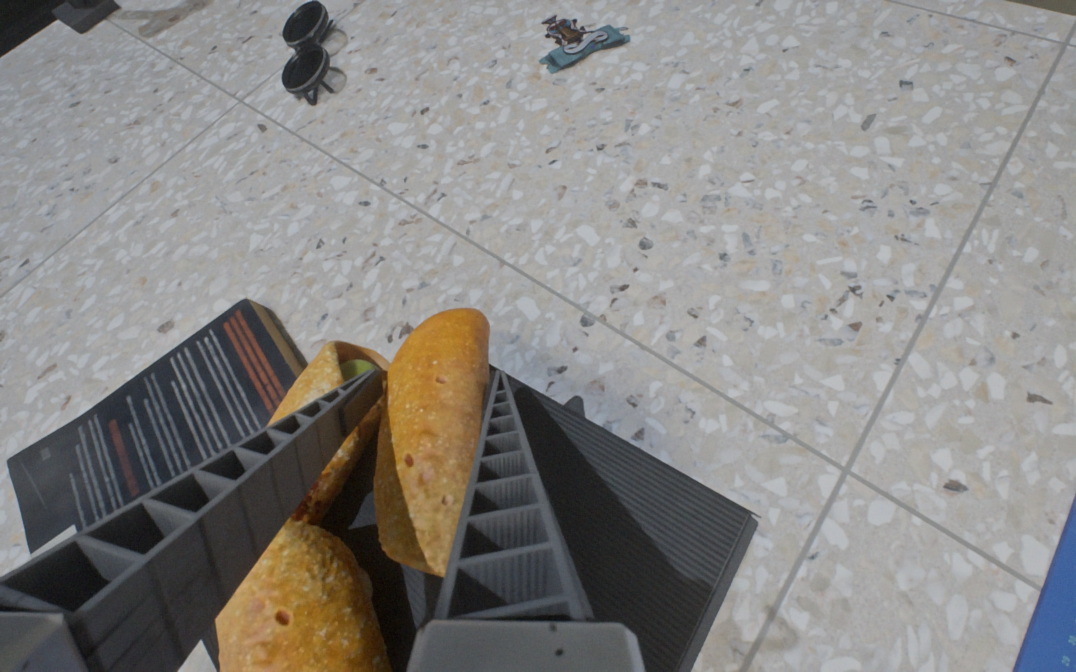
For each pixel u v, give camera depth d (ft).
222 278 1.085
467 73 1.274
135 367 1.013
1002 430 0.730
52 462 0.861
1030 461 0.708
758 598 0.682
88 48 1.611
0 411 1.013
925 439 0.740
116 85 1.489
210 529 0.240
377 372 0.492
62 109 1.474
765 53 1.149
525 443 0.317
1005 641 0.624
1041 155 0.925
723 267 0.918
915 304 0.834
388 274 1.024
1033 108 0.973
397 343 0.947
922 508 0.701
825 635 0.653
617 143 1.092
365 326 0.975
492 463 0.297
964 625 0.637
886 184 0.946
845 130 1.017
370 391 0.465
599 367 0.866
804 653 0.648
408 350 0.490
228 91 1.392
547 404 0.525
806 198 0.958
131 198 1.249
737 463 0.763
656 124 1.100
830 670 0.637
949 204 0.907
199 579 0.232
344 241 1.081
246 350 0.911
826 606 0.667
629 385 0.844
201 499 0.283
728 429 0.788
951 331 0.805
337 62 1.378
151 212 1.214
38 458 0.865
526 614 0.175
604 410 0.831
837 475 0.736
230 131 1.311
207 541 0.238
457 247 1.029
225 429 0.843
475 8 1.396
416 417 0.434
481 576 0.203
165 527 0.245
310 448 0.350
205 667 0.745
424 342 0.485
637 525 0.427
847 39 1.131
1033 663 0.605
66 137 1.407
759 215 0.956
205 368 0.907
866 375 0.794
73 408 0.990
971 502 0.696
